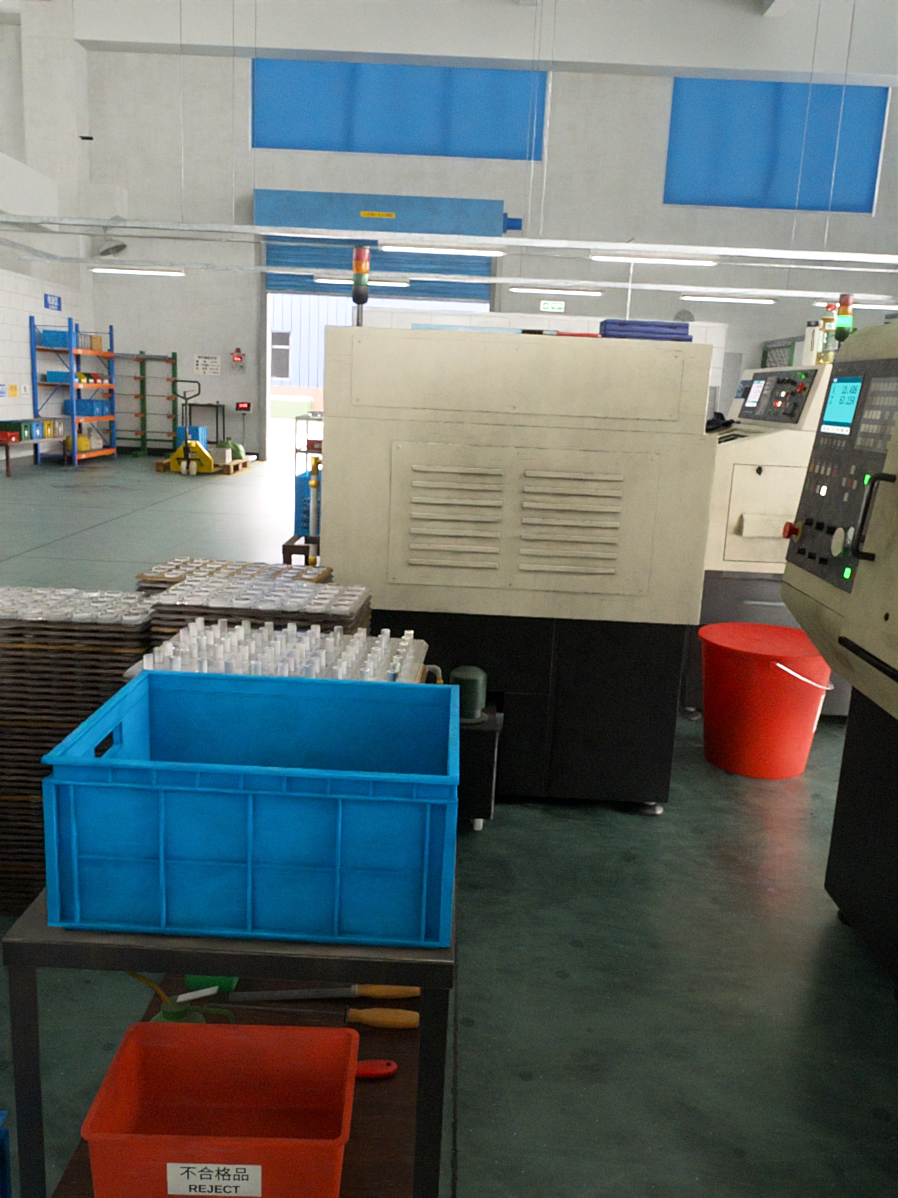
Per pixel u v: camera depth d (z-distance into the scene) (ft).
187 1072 4.388
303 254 48.652
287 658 4.606
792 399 12.707
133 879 3.410
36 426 40.768
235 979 5.295
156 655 4.649
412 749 4.371
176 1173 3.767
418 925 3.427
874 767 7.375
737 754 11.077
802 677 10.665
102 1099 3.902
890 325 6.839
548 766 9.837
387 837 3.359
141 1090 4.391
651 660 9.587
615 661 9.596
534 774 9.858
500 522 9.237
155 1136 3.720
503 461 9.117
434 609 9.436
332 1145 3.721
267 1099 4.417
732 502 12.339
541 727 9.752
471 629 9.555
